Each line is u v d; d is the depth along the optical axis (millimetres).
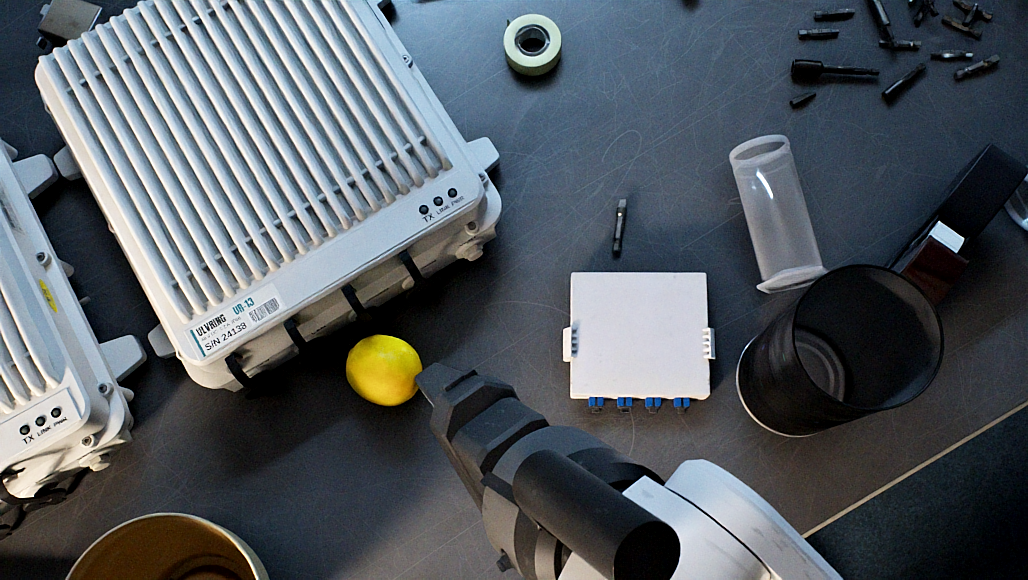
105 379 787
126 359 820
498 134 877
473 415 570
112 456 824
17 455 742
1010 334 817
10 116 900
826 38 886
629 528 380
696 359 797
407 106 781
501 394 576
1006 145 855
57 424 745
